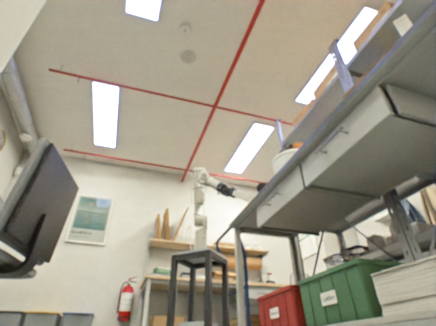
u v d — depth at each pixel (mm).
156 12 2591
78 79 3035
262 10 2612
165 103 3558
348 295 1041
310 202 1402
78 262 3735
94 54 2982
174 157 4499
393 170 1169
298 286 1388
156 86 3336
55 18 2666
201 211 4672
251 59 3041
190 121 3827
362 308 976
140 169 4746
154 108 3627
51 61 3049
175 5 2573
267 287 3613
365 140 1008
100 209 4170
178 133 4027
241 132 4014
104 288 3666
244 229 1994
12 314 2934
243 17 2666
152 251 4097
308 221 1594
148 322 3611
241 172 4795
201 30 2770
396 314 834
